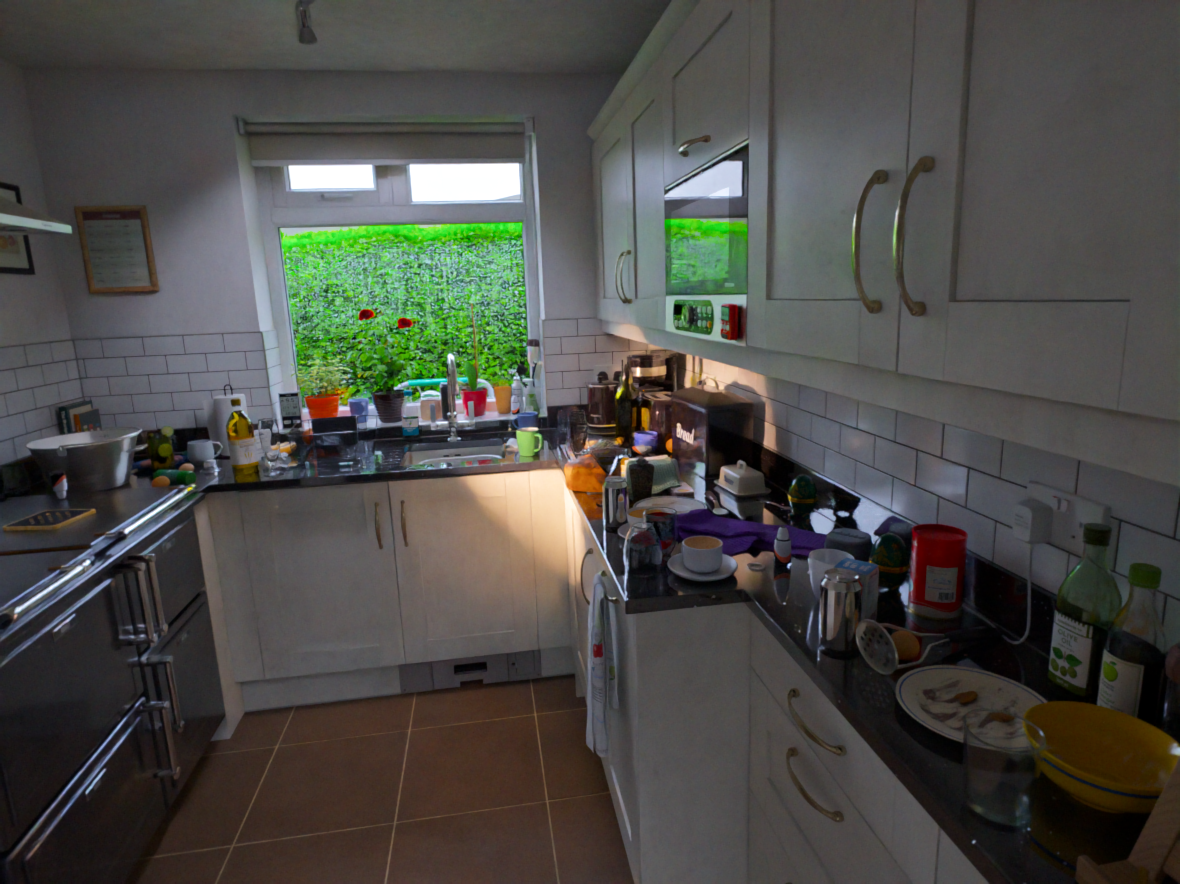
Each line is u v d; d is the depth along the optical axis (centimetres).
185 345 283.4
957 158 73.4
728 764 149.1
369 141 287.4
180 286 279.7
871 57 87.6
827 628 112.9
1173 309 51.6
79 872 151.8
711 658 143.5
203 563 232.9
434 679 269.1
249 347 287.3
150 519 190.0
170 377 284.8
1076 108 59.6
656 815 148.8
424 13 221.5
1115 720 84.8
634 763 150.6
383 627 257.8
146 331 281.0
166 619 200.8
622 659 161.3
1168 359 52.3
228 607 247.6
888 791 95.0
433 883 181.5
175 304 280.7
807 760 120.2
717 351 158.7
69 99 261.5
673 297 183.6
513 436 298.1
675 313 181.6
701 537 149.4
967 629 114.5
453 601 260.8
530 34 242.6
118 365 281.0
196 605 221.4
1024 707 95.5
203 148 271.5
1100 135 57.5
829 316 102.4
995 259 70.0
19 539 175.5
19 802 134.8
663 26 168.6
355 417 279.7
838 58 96.7
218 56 252.7
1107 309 57.0
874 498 158.4
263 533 244.4
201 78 266.8
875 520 156.7
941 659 110.2
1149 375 53.8
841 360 99.9
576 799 209.8
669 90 174.9
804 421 190.7
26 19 214.9
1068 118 60.4
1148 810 73.4
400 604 257.1
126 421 285.5
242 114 271.4
